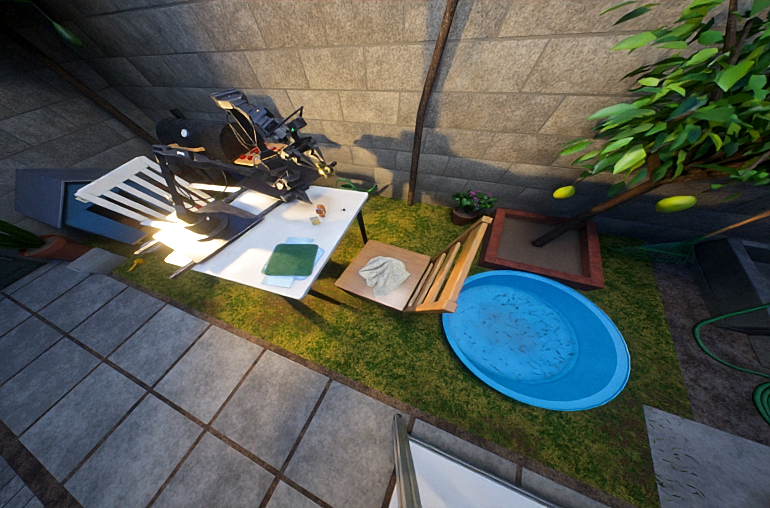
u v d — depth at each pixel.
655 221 1.267
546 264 1.320
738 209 1.048
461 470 0.715
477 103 0.982
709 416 0.892
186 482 0.909
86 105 1.656
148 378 1.179
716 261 1.194
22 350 1.347
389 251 1.066
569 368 1.025
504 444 0.895
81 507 0.893
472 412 0.968
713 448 0.835
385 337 1.201
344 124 1.340
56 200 1.364
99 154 1.820
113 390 1.156
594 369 0.947
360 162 1.626
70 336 1.379
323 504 0.838
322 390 1.070
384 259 0.942
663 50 0.670
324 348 1.194
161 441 1.003
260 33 1.003
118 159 1.933
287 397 1.065
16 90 1.390
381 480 0.862
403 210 1.826
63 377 1.222
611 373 0.887
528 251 1.388
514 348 1.108
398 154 1.427
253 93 1.343
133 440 1.015
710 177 0.685
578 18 0.665
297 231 0.867
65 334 1.391
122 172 0.967
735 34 0.522
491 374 1.025
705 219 1.153
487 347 1.122
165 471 0.937
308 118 1.389
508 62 0.815
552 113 0.925
